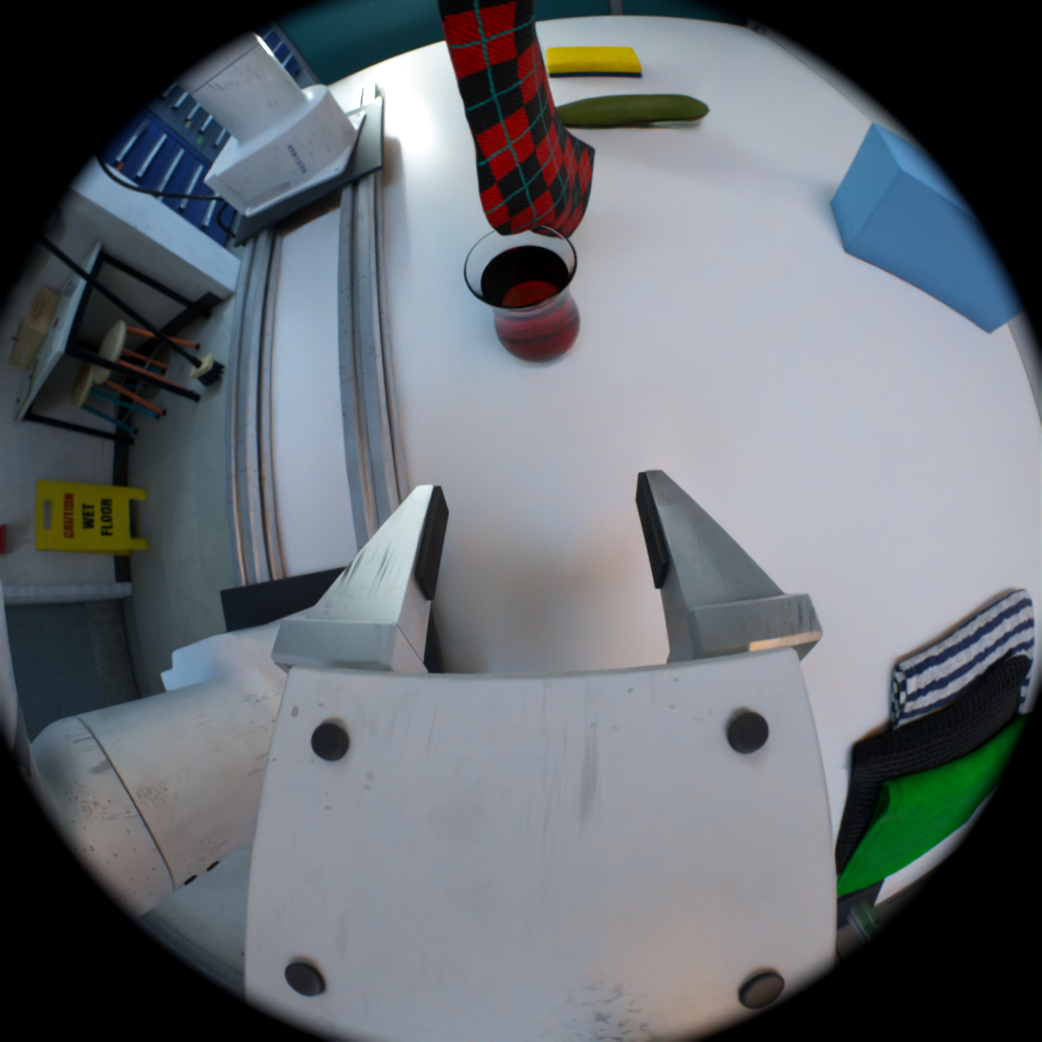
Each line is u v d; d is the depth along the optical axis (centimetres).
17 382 74.9
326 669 6.4
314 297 31.4
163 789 8.5
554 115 13.1
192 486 134.3
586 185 21.0
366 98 30.5
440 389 28.2
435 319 28.8
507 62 7.8
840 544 22.4
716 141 25.3
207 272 120.5
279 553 29.8
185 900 38.4
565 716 5.4
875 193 15.3
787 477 23.5
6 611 72.0
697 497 24.6
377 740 5.4
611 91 27.7
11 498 76.2
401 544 10.4
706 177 25.4
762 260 24.3
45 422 92.2
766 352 24.1
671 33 26.9
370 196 28.1
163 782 8.7
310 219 32.8
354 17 28.0
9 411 72.5
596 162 27.3
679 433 25.1
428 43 39.0
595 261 26.8
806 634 6.8
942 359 20.4
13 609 76.3
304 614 24.6
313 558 29.4
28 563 83.3
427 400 28.4
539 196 15.8
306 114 21.3
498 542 26.8
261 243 30.1
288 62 148.0
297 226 33.1
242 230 30.4
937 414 20.6
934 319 20.5
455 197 29.5
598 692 5.6
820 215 23.2
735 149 24.9
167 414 142.2
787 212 23.9
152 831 7.0
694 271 25.4
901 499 21.4
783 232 24.0
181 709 12.2
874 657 21.1
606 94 27.8
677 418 25.1
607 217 26.8
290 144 23.2
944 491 20.3
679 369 25.3
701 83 25.8
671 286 25.6
